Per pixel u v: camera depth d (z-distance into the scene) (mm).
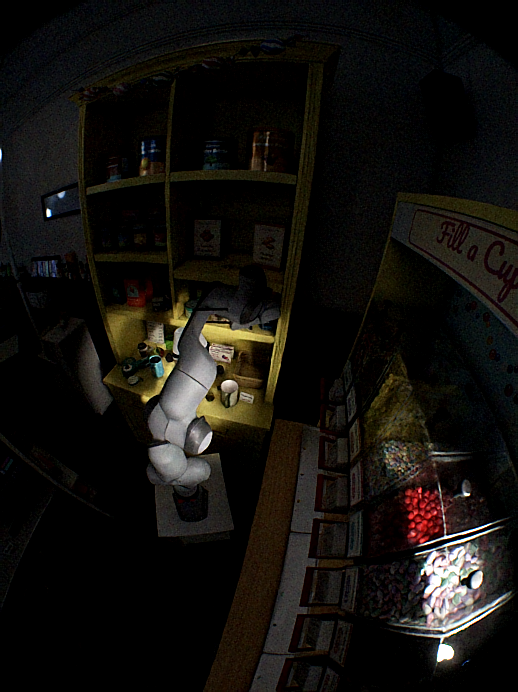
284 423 1231
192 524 864
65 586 562
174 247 913
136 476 1618
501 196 337
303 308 1316
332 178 895
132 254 936
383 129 664
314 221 1048
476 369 459
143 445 1872
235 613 451
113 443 1824
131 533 1211
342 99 622
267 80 519
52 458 1004
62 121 753
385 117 619
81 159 660
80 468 1534
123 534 1186
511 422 282
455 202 262
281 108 697
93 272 1031
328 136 768
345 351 1434
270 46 276
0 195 969
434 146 617
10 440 554
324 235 1079
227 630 383
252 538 733
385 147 721
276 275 959
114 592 769
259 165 696
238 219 1086
